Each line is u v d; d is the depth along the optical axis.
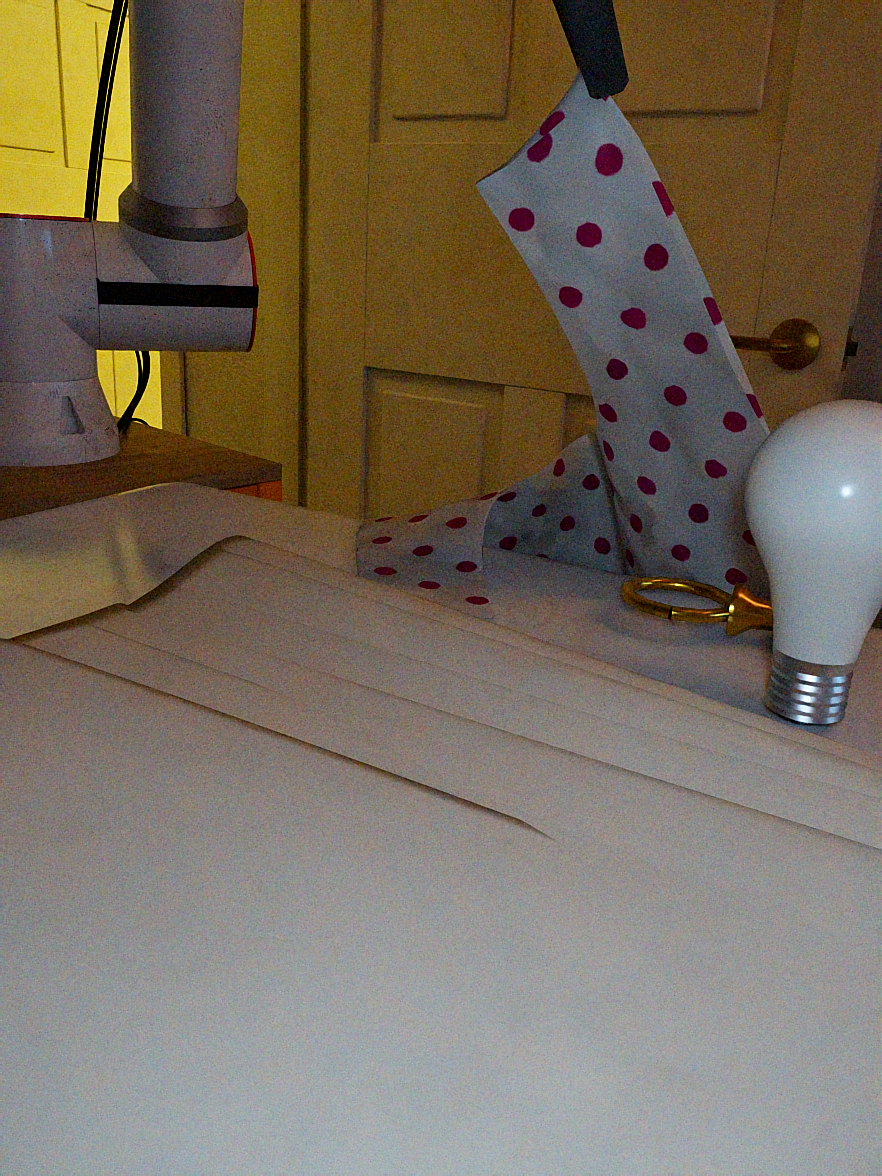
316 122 1.597
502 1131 0.162
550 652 0.326
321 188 1.622
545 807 0.257
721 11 1.250
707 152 1.296
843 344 1.266
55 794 0.247
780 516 0.303
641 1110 0.168
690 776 0.264
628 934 0.212
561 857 0.237
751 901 0.222
